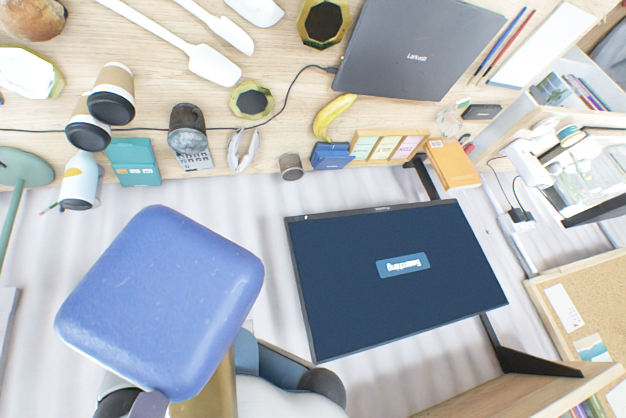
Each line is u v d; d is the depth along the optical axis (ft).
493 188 3.624
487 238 3.108
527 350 2.559
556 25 1.776
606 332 2.778
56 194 2.204
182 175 2.429
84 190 1.672
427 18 1.505
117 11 1.168
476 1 1.537
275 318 2.169
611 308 2.962
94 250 2.120
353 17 1.482
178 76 1.562
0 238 1.664
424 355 2.334
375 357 2.237
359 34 1.510
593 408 1.849
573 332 2.674
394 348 2.276
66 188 1.621
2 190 2.022
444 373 2.264
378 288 1.895
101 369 1.737
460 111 2.505
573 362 2.113
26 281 1.901
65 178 1.657
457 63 1.864
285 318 2.225
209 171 2.470
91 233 2.160
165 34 1.310
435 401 2.130
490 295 2.086
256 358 0.286
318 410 0.247
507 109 2.798
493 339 2.463
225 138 2.131
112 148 1.819
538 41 1.880
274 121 2.088
